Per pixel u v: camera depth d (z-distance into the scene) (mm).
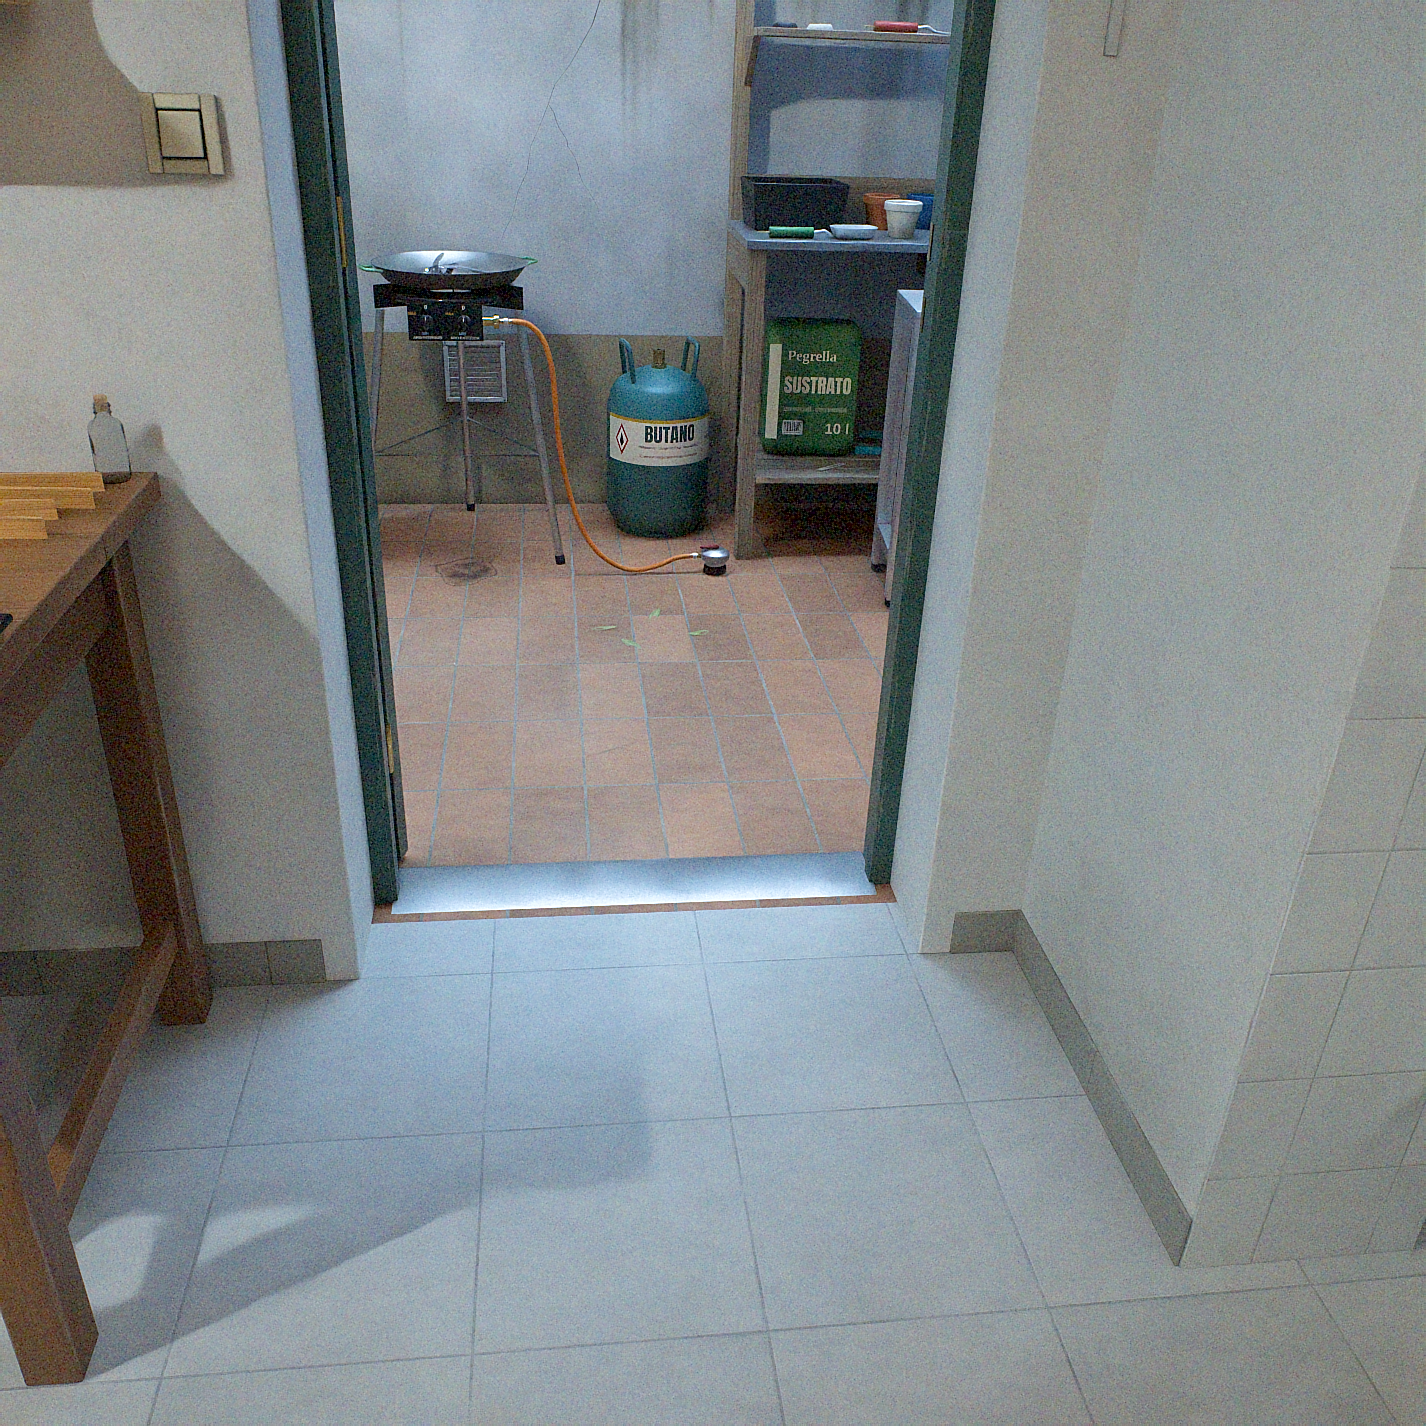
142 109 1377
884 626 3243
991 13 1613
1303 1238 1537
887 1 3464
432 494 3954
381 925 2080
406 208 3567
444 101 3453
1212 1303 1496
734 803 2456
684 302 3774
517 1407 1352
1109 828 1711
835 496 4110
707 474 3795
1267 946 1332
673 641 3115
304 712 1741
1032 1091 1797
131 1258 1498
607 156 3565
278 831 1823
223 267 1468
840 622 3256
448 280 3146
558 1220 1570
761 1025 1899
